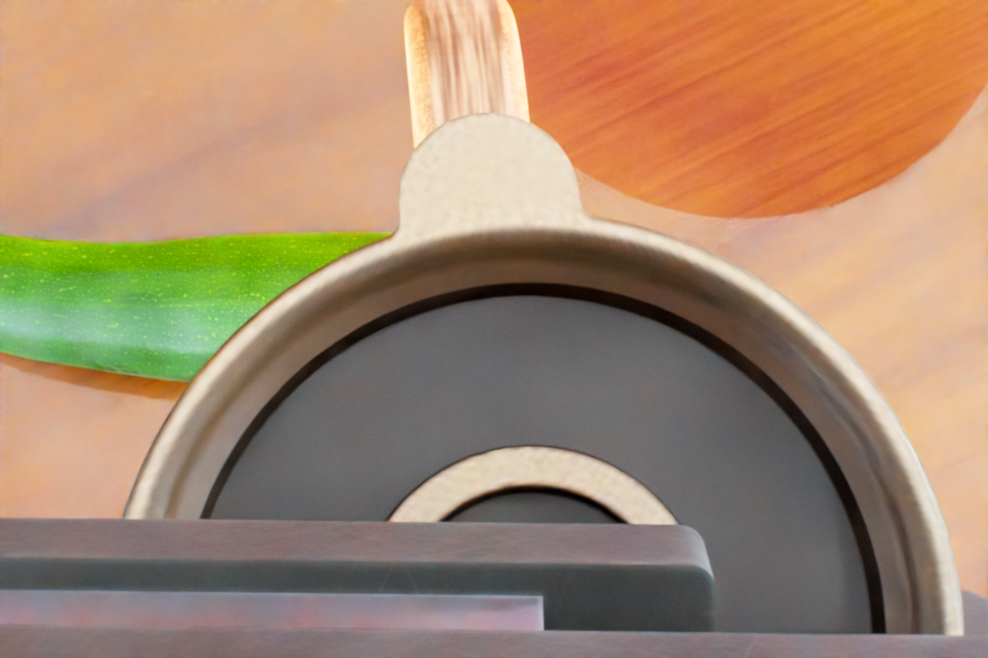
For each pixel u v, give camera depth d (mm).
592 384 158
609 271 155
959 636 94
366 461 156
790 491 156
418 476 156
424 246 153
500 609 103
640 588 105
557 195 154
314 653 92
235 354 149
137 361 428
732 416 158
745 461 157
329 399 157
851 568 155
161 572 105
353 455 156
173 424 147
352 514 155
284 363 152
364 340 159
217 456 150
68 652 92
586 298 160
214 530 110
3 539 108
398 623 101
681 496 156
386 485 155
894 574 149
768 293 152
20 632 95
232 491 155
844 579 154
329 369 158
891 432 149
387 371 158
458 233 153
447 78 171
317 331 153
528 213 153
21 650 92
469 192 154
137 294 421
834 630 153
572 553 106
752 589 154
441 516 152
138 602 104
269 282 414
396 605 104
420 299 155
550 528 110
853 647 93
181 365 426
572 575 105
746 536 155
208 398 148
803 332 151
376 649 93
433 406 158
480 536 109
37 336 428
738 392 159
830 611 153
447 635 94
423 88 171
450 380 158
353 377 158
